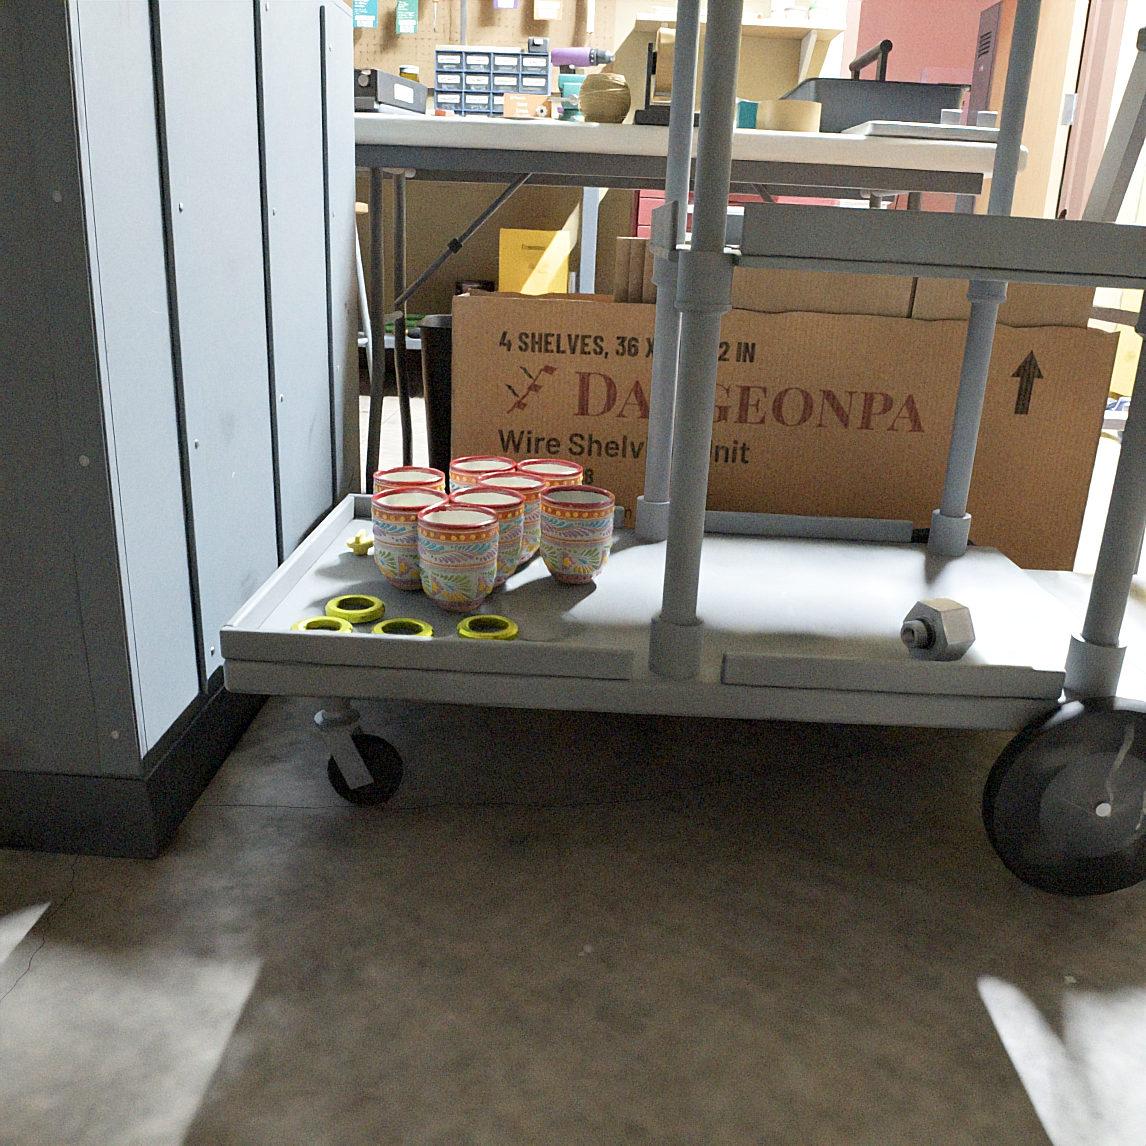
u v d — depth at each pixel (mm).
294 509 1365
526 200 3876
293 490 1356
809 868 982
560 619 1059
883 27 6469
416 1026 766
